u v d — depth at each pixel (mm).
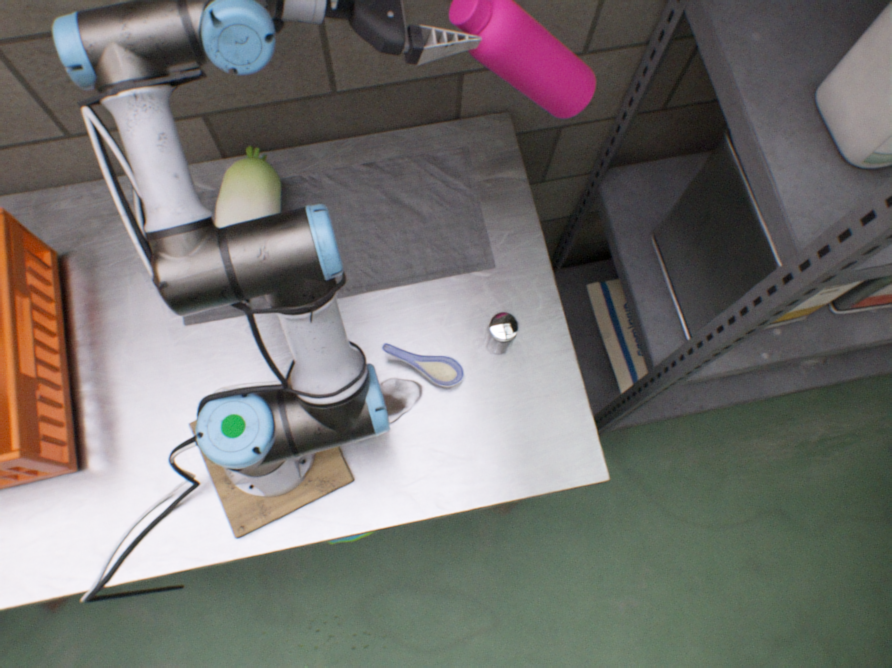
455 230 1123
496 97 1171
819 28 918
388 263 1104
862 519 1886
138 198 721
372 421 828
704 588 1825
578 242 1858
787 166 856
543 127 1288
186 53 614
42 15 830
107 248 1103
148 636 1764
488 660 1764
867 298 1294
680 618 1803
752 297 939
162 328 1066
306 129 1147
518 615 1797
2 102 950
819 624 1805
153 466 1005
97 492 993
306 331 729
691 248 1256
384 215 1129
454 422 1033
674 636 1790
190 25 602
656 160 1468
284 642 1766
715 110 1357
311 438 822
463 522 1862
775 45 909
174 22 599
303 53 980
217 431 798
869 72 782
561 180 1502
